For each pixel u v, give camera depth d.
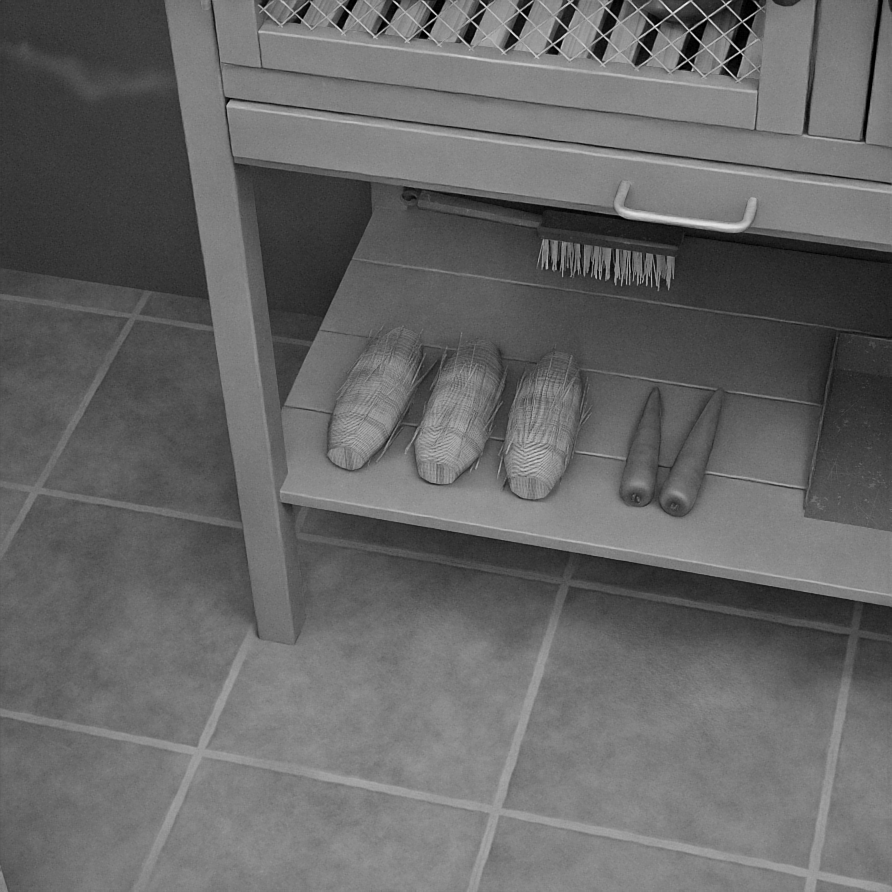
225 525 2.318
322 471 2.065
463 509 2.021
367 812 2.039
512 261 2.282
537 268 2.273
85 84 2.408
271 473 2.017
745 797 2.035
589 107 1.622
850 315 2.200
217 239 1.827
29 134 2.482
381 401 2.071
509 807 2.037
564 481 2.043
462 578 2.249
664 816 2.023
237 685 2.157
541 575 2.248
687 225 1.624
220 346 1.916
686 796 2.039
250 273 1.856
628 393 2.128
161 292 2.603
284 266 2.520
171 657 2.186
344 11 1.896
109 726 2.125
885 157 1.591
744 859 1.986
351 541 2.294
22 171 2.526
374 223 2.338
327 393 2.144
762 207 1.644
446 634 2.195
